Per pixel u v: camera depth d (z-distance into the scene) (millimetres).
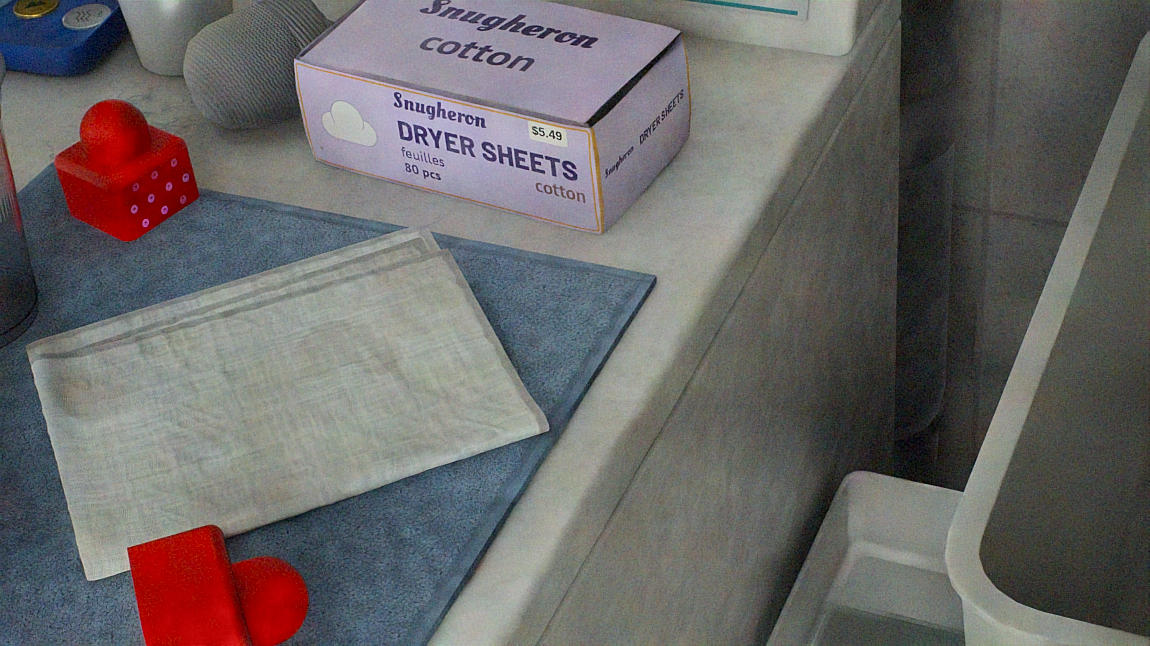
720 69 982
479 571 718
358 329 825
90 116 886
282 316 837
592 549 764
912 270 1290
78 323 854
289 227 897
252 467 761
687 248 864
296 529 738
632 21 909
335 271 861
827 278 1020
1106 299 1006
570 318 825
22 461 784
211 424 784
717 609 943
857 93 1010
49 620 711
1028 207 1337
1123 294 1058
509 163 876
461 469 756
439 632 695
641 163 889
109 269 884
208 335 831
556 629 738
